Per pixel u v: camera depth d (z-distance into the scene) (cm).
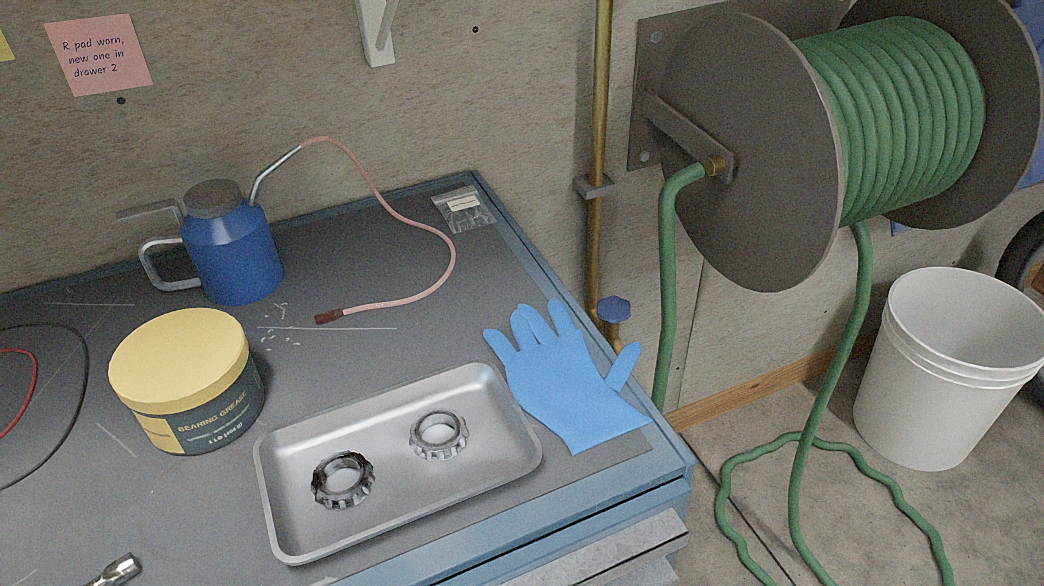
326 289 80.8
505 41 90.6
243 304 79.2
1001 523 152.4
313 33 80.2
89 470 63.5
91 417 67.9
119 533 58.8
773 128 83.1
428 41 86.4
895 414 156.2
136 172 81.3
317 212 92.6
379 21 79.8
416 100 90.4
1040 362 137.2
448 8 84.9
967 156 91.5
